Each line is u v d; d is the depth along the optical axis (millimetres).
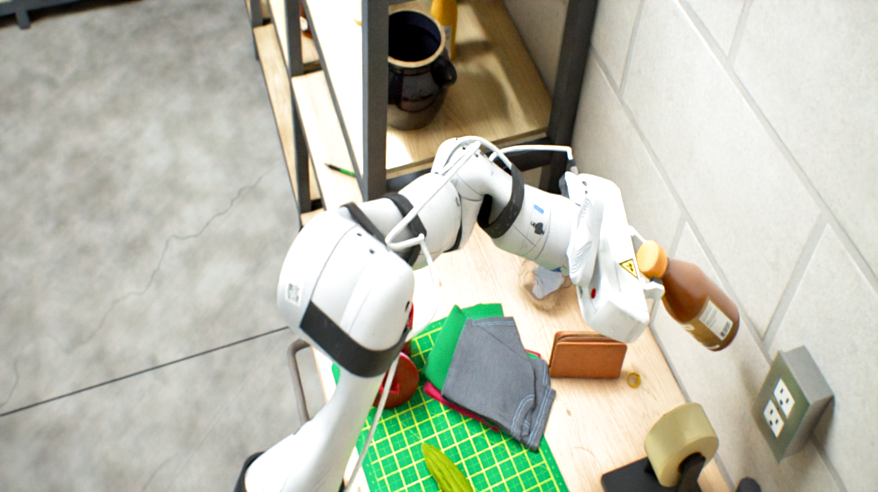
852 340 1048
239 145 3007
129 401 2425
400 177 1632
